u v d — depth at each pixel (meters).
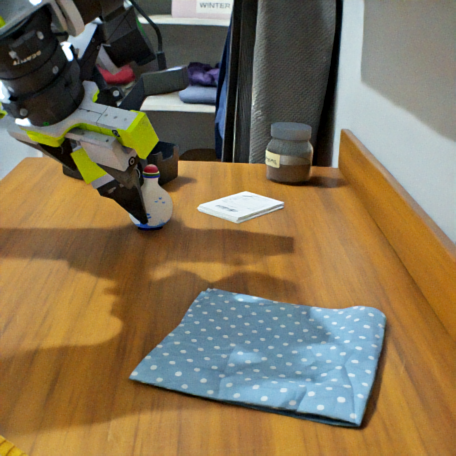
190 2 2.197
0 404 0.403
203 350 0.476
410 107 0.693
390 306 0.566
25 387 0.424
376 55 0.842
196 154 2.581
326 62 1.094
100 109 0.536
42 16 0.478
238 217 0.755
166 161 0.868
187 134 2.732
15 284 0.572
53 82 0.513
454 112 0.560
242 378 0.440
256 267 0.635
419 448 0.381
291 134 0.887
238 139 1.217
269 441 0.387
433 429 0.399
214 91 2.334
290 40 1.091
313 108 1.119
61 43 0.543
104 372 0.449
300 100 1.118
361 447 0.383
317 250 0.684
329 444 0.385
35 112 0.521
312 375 0.450
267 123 1.111
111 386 0.434
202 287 0.588
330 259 0.662
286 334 0.505
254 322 0.521
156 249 0.666
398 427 0.402
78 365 0.455
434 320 0.543
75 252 0.648
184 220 0.752
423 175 0.646
